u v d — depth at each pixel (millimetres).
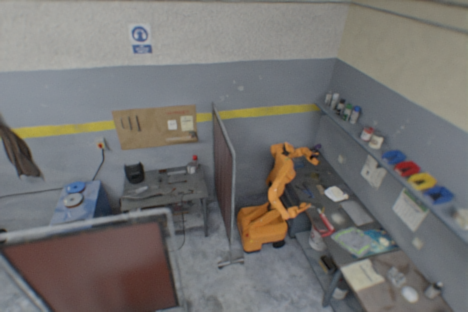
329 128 3703
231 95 3296
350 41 3076
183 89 3093
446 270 2272
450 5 1935
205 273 3349
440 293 2354
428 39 2176
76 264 1918
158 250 2063
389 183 2769
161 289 2409
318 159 3859
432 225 2348
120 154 3384
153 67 2862
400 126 2548
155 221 1861
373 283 2399
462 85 1969
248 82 3252
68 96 2814
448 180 2159
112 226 1783
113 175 3544
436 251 2341
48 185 3381
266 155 4040
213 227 3917
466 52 1915
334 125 3580
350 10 3013
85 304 2243
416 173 2369
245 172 4137
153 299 2463
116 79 2838
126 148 3336
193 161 3574
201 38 2814
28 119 2848
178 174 3510
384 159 2512
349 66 3145
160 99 3093
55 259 1834
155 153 3510
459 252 2144
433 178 2229
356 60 3018
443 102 2120
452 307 2261
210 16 2712
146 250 2028
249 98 3386
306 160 3828
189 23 2700
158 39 2714
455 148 2074
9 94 2660
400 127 2549
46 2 2314
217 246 3666
